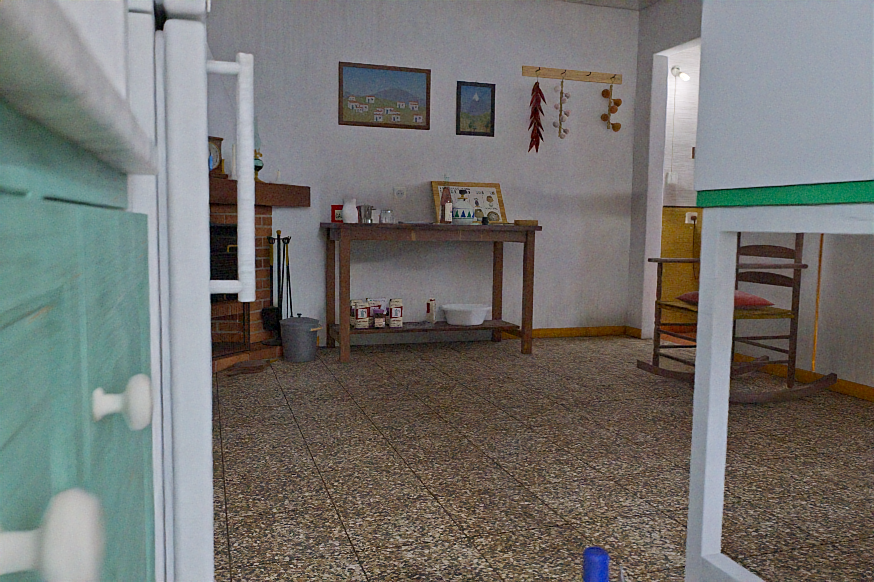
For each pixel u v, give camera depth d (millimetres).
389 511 2084
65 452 361
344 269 4238
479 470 2444
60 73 272
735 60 1220
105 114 387
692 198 5664
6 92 305
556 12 5153
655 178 5305
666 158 5555
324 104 4702
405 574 1711
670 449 2710
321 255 4787
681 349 4955
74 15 813
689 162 5623
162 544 989
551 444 2748
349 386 3675
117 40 829
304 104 4662
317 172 4729
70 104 335
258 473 2381
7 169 330
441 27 4899
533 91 5129
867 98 979
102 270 481
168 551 1002
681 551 1855
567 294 5395
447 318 4814
